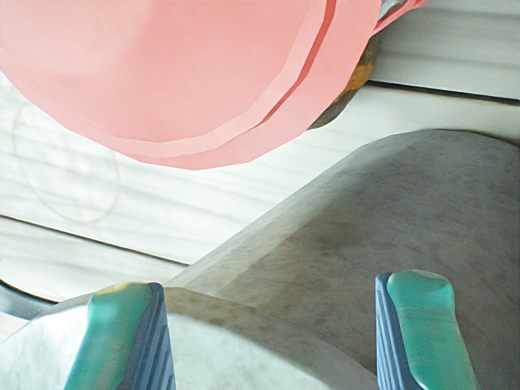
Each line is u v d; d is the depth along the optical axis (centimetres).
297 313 25.6
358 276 27.3
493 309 27.7
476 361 25.8
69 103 15.4
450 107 37.4
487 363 26.0
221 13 12.9
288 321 25.2
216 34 13.1
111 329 16.3
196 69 13.6
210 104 14.2
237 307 23.4
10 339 27.4
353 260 28.1
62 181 51.7
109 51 13.4
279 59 13.5
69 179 51.3
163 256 49.7
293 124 14.6
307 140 41.8
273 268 27.9
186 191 47.0
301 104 14.2
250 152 15.3
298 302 26.1
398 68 38.0
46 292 56.4
